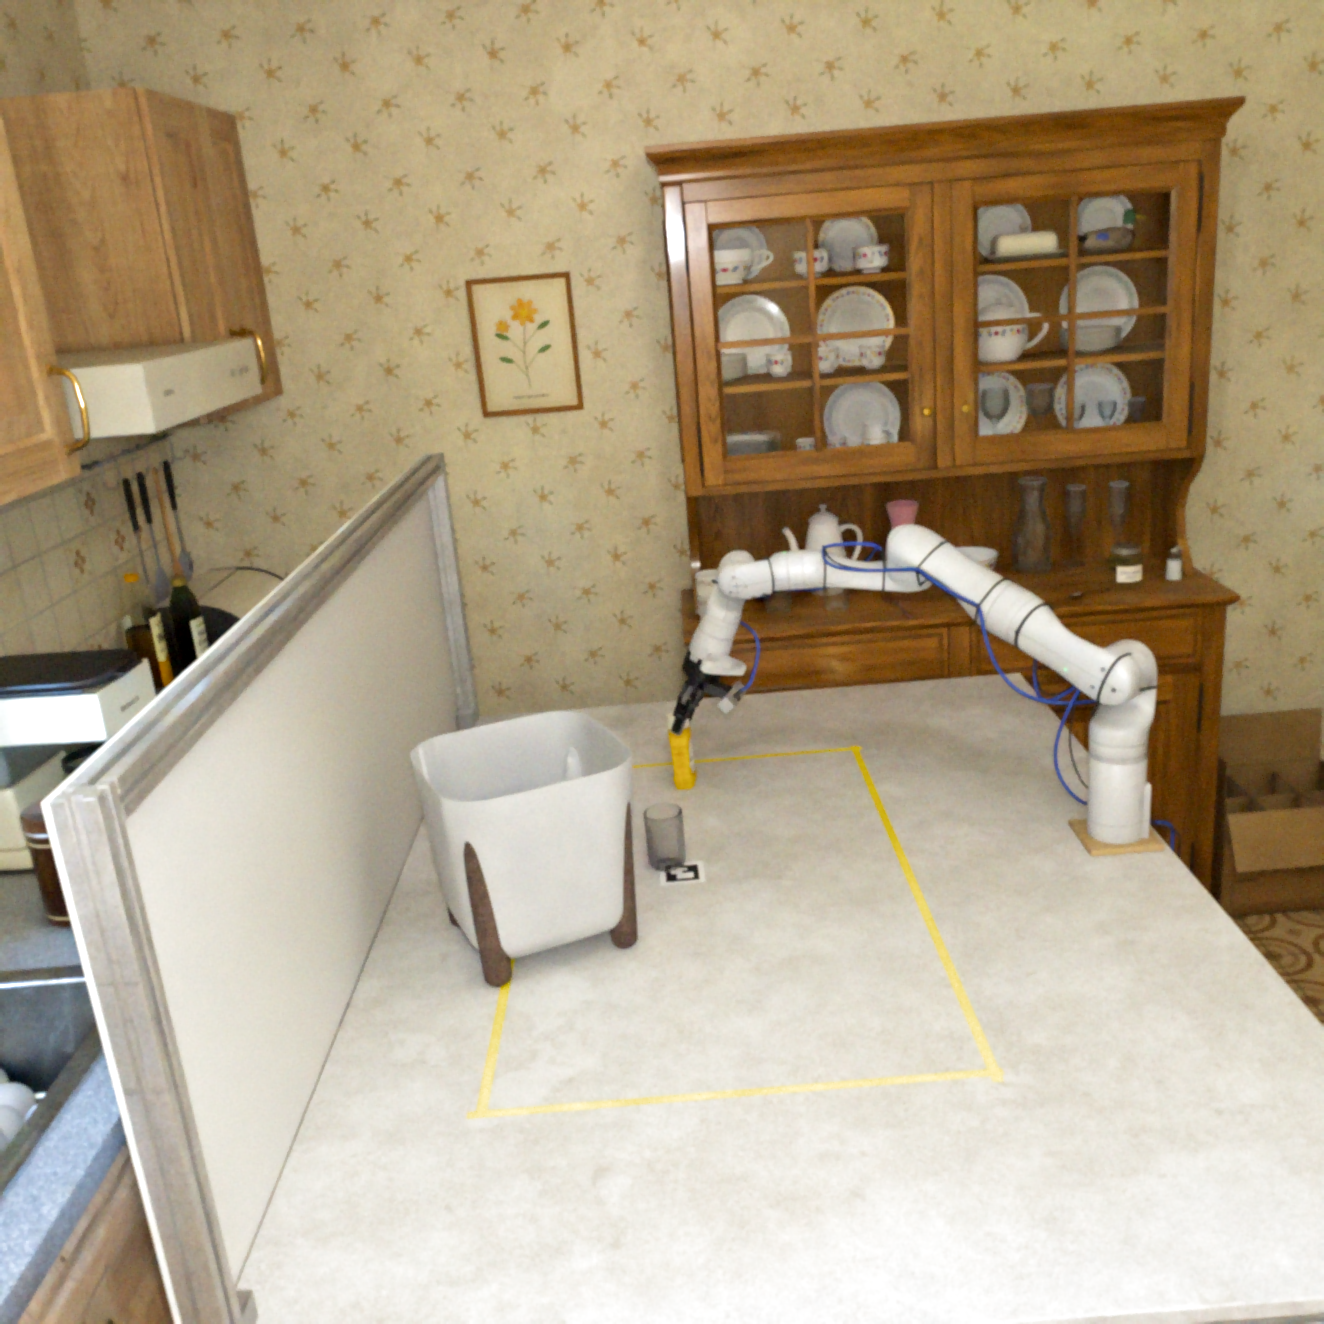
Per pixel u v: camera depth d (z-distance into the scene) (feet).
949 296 9.563
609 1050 5.588
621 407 10.807
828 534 10.526
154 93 8.434
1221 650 9.991
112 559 9.671
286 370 10.681
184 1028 4.200
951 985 5.855
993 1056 5.335
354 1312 4.299
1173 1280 4.155
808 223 9.399
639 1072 5.423
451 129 10.111
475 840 5.834
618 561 11.227
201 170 9.194
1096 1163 4.691
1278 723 11.616
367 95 10.027
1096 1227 4.397
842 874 6.944
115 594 9.675
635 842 7.517
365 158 10.171
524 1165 4.926
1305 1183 4.515
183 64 9.943
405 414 10.806
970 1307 4.116
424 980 6.254
